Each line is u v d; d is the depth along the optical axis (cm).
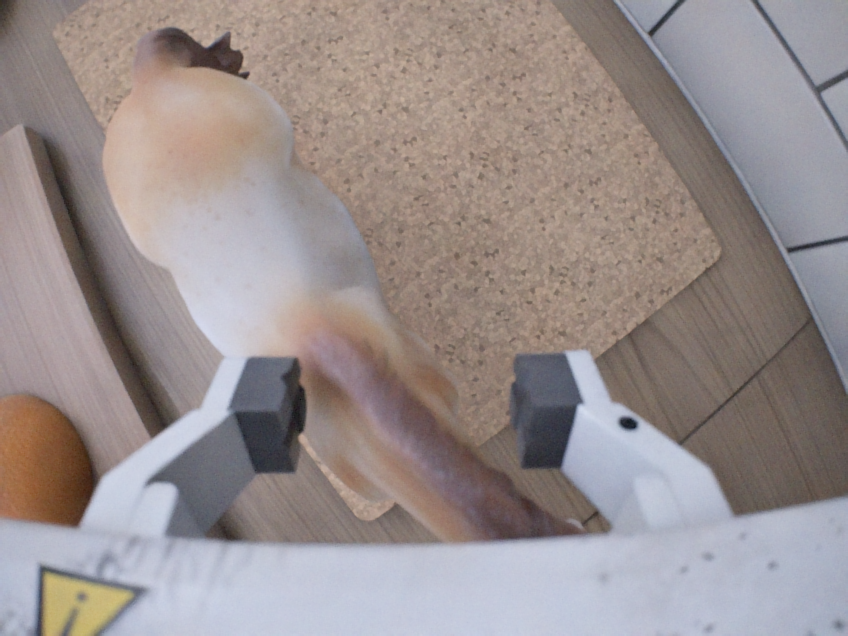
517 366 9.8
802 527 5.3
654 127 25.3
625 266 24.6
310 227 11.5
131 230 10.7
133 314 22.4
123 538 5.3
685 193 25.0
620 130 24.7
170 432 7.8
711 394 25.4
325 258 11.6
